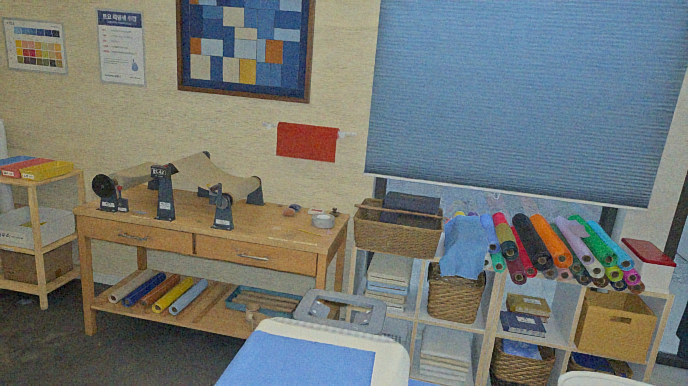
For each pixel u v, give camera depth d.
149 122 3.006
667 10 2.236
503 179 2.590
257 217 2.674
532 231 2.473
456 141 2.596
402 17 2.493
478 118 2.537
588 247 2.361
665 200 2.476
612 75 2.356
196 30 2.770
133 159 3.101
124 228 2.550
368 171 2.748
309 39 2.622
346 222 2.762
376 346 1.394
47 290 3.036
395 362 1.322
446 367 2.589
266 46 2.706
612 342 2.309
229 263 3.149
